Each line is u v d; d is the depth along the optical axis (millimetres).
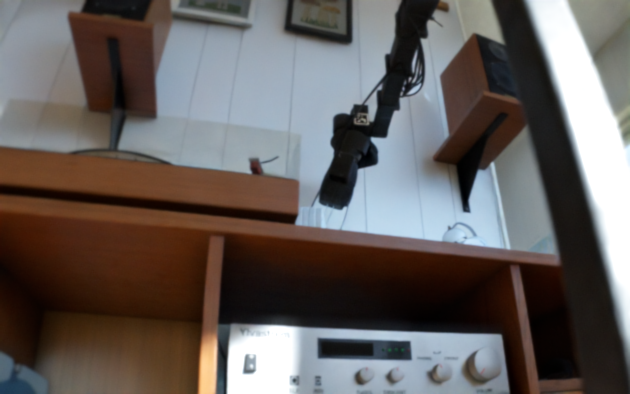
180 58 1168
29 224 511
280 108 1222
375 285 782
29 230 524
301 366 586
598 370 203
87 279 675
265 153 1150
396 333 653
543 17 272
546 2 280
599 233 210
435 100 1455
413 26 763
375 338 639
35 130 942
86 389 769
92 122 1004
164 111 1089
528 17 271
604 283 203
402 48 810
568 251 231
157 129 1063
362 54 1422
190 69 1166
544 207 3351
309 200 1144
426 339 666
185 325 888
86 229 537
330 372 597
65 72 1023
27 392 626
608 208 217
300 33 1364
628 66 2640
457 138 1255
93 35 820
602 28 2696
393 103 944
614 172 228
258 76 1239
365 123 985
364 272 729
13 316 650
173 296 765
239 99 1186
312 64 1328
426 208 1268
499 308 757
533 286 847
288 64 1295
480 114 1170
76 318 808
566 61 257
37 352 756
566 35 269
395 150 1309
